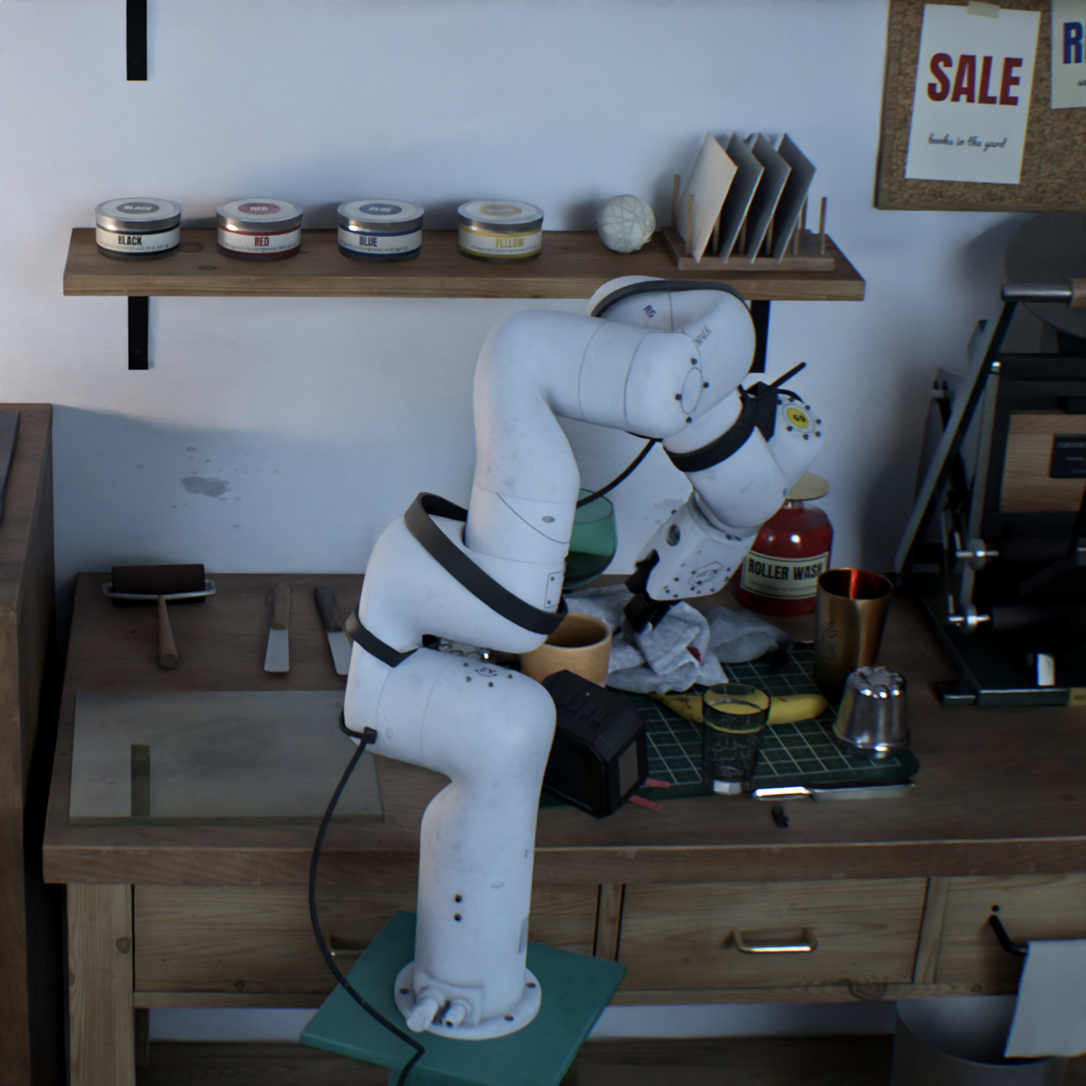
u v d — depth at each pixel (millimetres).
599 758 2166
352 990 1949
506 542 1917
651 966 2245
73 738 2386
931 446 2593
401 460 2704
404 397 2680
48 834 2213
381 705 1968
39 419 2641
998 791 2253
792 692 2452
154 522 2737
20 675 2250
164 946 2249
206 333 2662
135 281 2466
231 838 2205
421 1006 1988
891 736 2313
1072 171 2557
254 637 2596
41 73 2572
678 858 2182
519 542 1915
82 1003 2272
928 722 2389
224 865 2195
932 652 2537
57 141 2595
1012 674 2436
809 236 2543
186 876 2199
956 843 2172
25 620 2309
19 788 2269
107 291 2470
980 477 2436
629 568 2741
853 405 2669
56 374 2682
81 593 2702
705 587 2423
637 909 2225
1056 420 2422
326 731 2397
